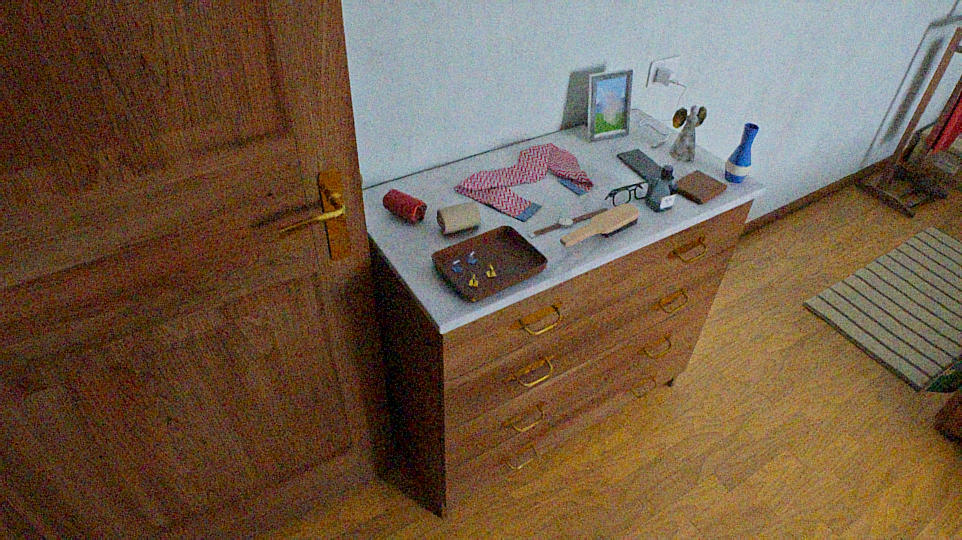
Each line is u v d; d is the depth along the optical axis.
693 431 1.942
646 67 1.726
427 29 1.278
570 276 1.243
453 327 1.126
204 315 1.118
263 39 0.885
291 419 1.420
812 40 2.123
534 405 1.531
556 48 1.503
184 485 1.351
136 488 1.272
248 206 1.025
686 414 1.992
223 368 1.211
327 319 1.289
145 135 0.865
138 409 1.151
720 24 1.792
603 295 1.393
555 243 1.298
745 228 2.705
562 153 1.574
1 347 0.920
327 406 1.468
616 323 1.514
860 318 2.355
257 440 1.398
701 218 1.406
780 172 2.596
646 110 1.841
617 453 1.873
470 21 1.323
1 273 0.856
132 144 0.862
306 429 1.473
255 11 0.855
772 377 2.121
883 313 2.382
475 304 1.150
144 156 0.888
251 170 0.989
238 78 0.892
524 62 1.474
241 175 0.984
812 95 2.357
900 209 2.936
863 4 2.172
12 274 0.866
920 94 2.982
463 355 1.225
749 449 1.896
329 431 1.529
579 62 1.573
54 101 0.772
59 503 1.176
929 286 2.518
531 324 1.296
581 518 1.709
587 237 1.282
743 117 2.169
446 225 1.270
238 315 1.156
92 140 0.827
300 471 1.563
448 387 1.265
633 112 1.776
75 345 0.993
